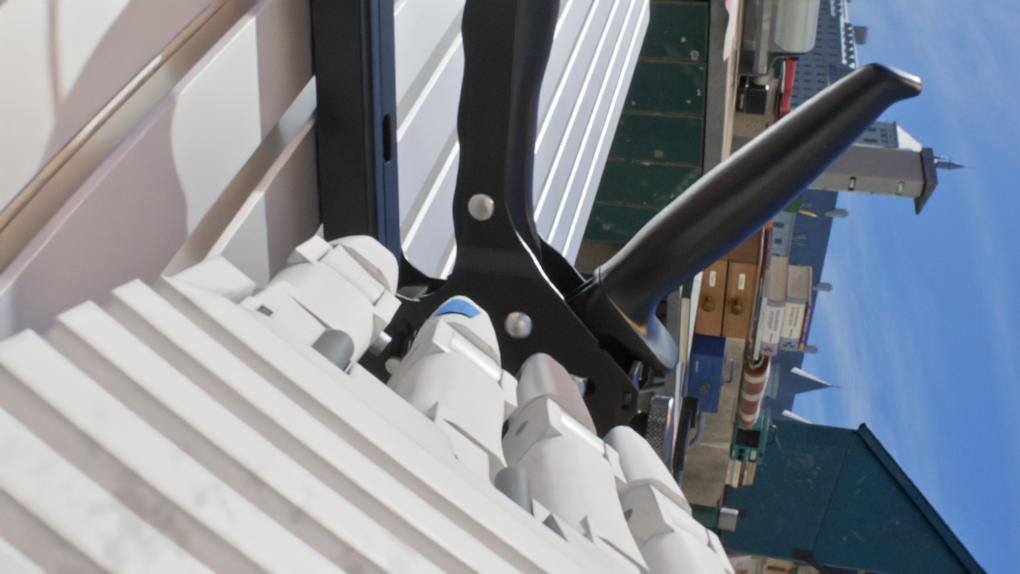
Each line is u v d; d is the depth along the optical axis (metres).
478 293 0.223
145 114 0.161
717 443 2.828
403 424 0.054
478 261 0.221
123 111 0.163
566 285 0.237
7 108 0.126
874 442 3.348
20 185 0.131
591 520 0.084
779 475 3.324
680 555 0.102
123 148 0.155
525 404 0.128
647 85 1.164
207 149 0.179
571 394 0.135
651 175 1.279
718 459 2.901
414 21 0.278
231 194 0.202
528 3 0.199
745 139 1.593
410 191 0.292
